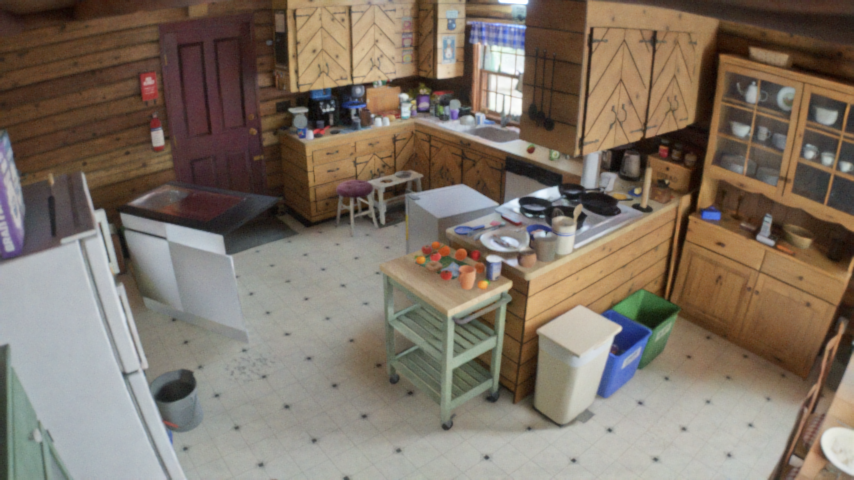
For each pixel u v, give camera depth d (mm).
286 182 5448
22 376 1240
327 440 2805
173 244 3431
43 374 1285
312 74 4867
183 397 2950
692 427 2815
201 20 4328
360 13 4939
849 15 527
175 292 3641
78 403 1386
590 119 2614
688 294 3721
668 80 3026
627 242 3286
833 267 2826
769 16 625
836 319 3146
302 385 3214
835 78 2791
